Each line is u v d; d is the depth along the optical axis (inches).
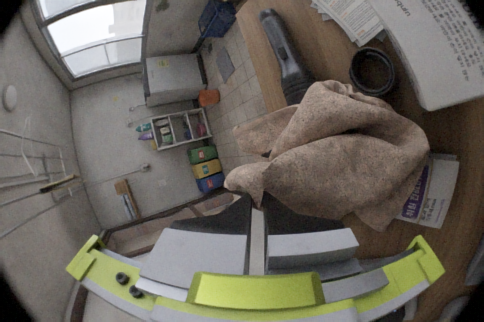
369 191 4.48
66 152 55.76
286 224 2.82
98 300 20.31
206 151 102.97
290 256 2.07
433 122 3.32
